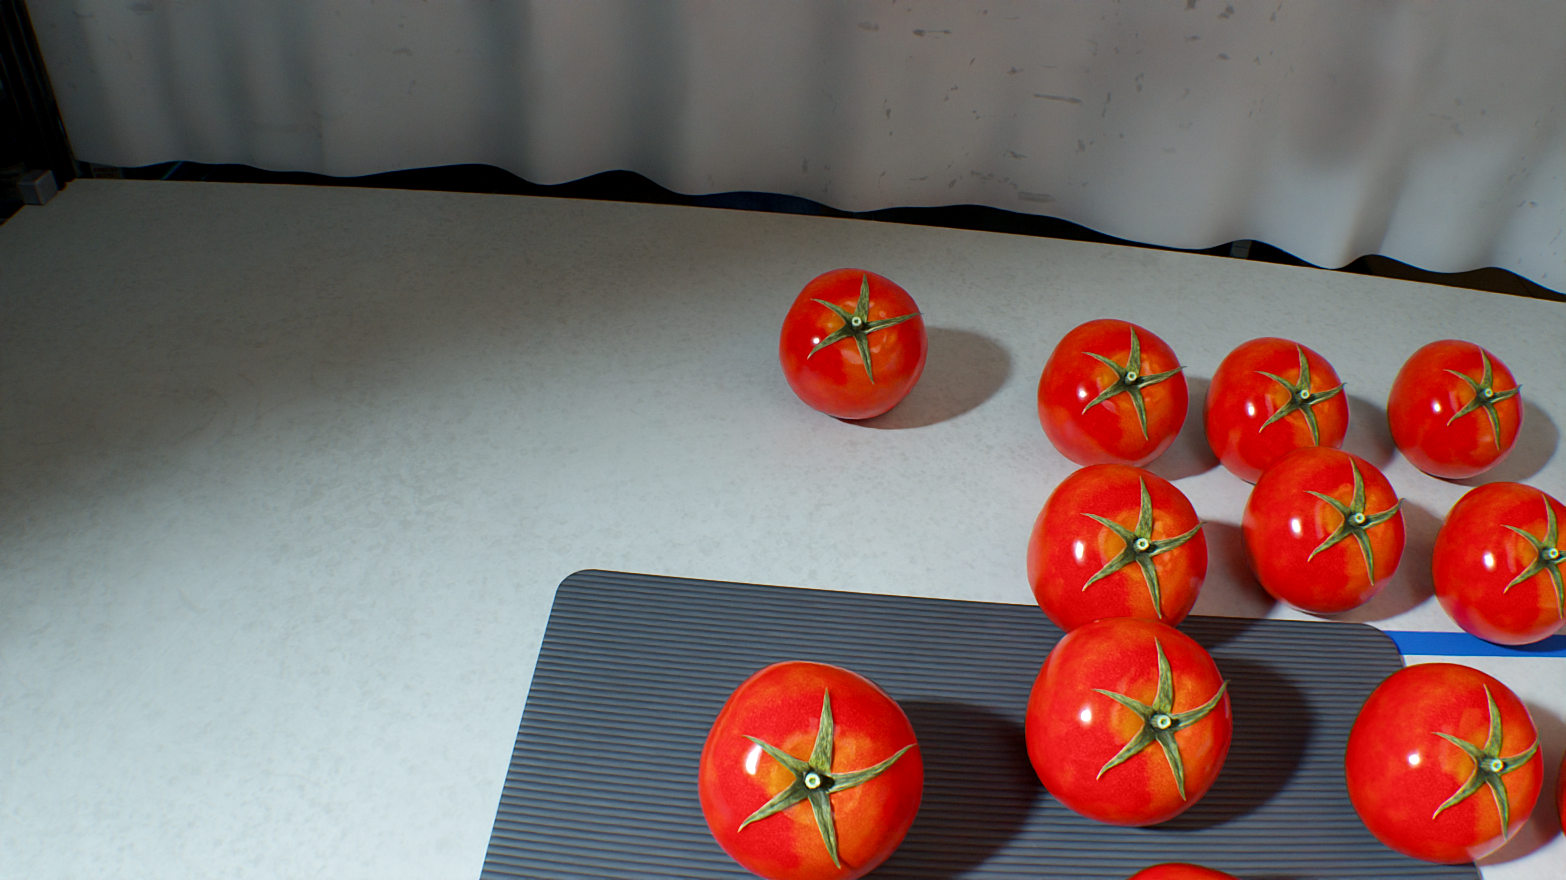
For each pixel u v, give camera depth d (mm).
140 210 632
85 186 655
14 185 1878
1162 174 632
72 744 349
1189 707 323
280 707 372
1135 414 457
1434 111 607
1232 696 396
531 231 628
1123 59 599
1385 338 601
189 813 335
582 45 624
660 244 624
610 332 557
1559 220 642
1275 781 367
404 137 666
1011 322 585
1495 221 649
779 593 426
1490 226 651
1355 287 643
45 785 335
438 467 473
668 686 388
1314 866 341
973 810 356
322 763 356
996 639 414
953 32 599
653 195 2150
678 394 522
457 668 392
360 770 356
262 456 471
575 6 605
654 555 442
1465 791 306
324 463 470
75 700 363
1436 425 475
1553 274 661
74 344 525
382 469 470
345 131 650
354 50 619
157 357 520
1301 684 401
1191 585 381
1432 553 431
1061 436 474
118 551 420
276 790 346
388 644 398
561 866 331
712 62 614
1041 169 658
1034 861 342
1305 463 415
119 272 578
